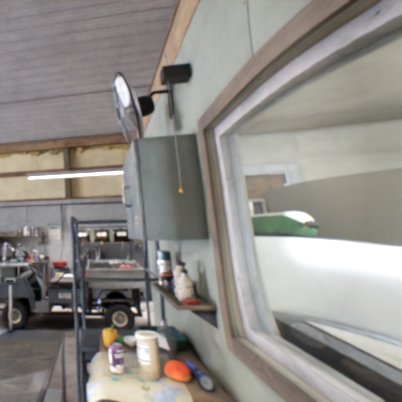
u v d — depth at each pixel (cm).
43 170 859.0
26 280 532.3
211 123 119.7
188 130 151.1
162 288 172.5
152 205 139.2
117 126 783.7
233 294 113.7
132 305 555.2
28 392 162.2
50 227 809.5
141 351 134.7
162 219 137.2
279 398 96.5
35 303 568.6
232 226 114.1
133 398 123.1
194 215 134.6
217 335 127.7
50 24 492.1
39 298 589.4
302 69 74.4
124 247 760.9
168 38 173.3
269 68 79.9
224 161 119.0
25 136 842.6
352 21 67.1
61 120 761.9
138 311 492.1
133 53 547.7
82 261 510.9
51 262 792.5
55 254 794.0
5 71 598.3
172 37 164.8
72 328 510.2
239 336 111.1
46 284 785.0
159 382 128.6
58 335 258.2
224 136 120.7
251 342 108.5
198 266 147.9
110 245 768.9
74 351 406.5
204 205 134.5
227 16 100.1
